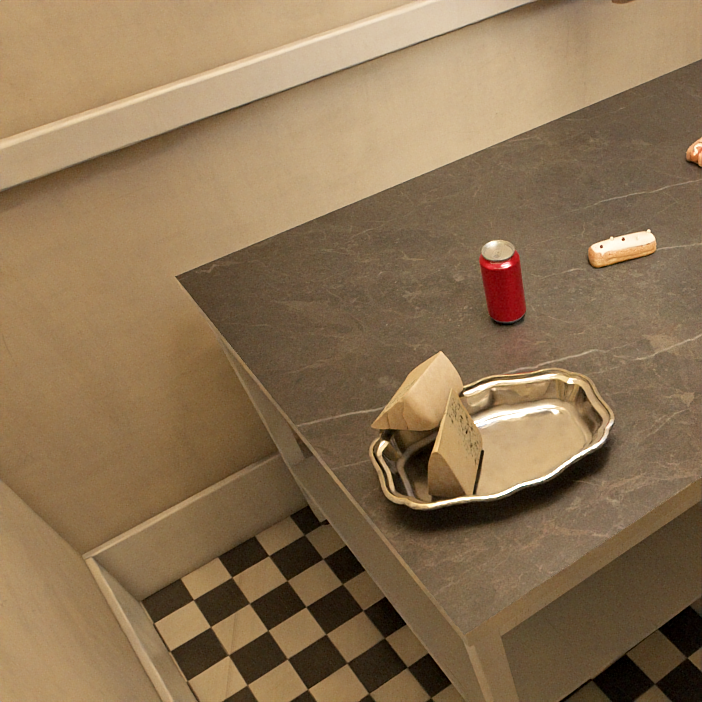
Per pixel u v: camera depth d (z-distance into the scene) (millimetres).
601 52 1733
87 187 1259
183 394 1599
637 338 1257
